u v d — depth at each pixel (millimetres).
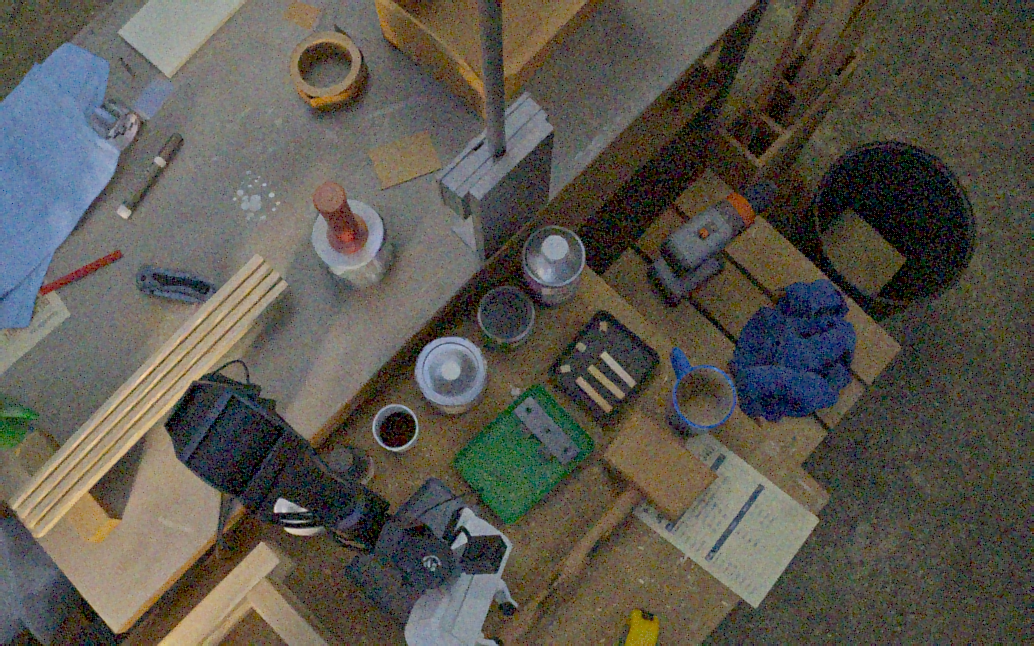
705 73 2124
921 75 2339
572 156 1397
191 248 1376
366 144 1405
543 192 1320
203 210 1388
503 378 1401
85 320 1355
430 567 1120
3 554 1507
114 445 1260
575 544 1350
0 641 1478
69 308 1359
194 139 1412
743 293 1731
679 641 1319
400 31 1363
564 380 1398
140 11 1447
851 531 2105
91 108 1422
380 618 1331
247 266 1306
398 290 1358
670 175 2287
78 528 1248
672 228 1758
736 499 1359
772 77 1418
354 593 1339
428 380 1308
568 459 1368
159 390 1269
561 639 1322
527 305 1344
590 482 1368
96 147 1360
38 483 1246
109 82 1435
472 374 1309
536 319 1419
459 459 1372
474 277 1366
